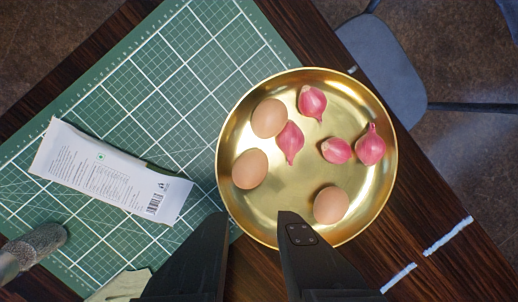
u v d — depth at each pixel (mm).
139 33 268
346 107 297
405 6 1028
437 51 1068
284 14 279
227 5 270
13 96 962
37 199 286
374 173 310
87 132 279
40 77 959
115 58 270
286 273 126
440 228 338
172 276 104
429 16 1043
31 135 275
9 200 284
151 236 304
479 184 1183
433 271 348
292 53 284
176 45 272
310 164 304
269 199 307
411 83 618
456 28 1060
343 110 297
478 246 347
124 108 278
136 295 296
